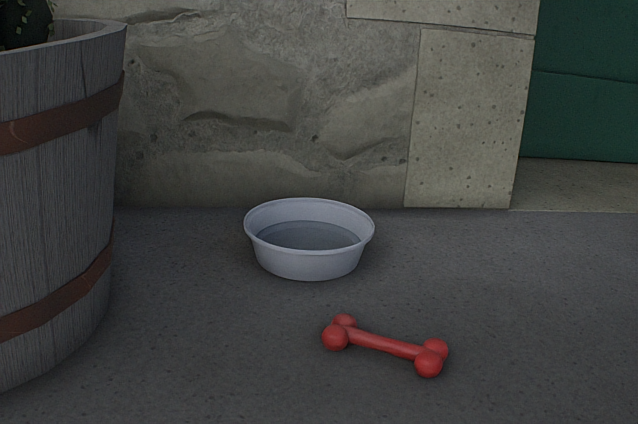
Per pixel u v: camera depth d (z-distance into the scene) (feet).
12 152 1.534
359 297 2.655
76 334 2.099
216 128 3.325
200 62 3.156
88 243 2.044
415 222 3.491
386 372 2.157
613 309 2.645
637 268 3.075
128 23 3.010
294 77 3.257
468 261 3.052
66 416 1.780
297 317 2.472
